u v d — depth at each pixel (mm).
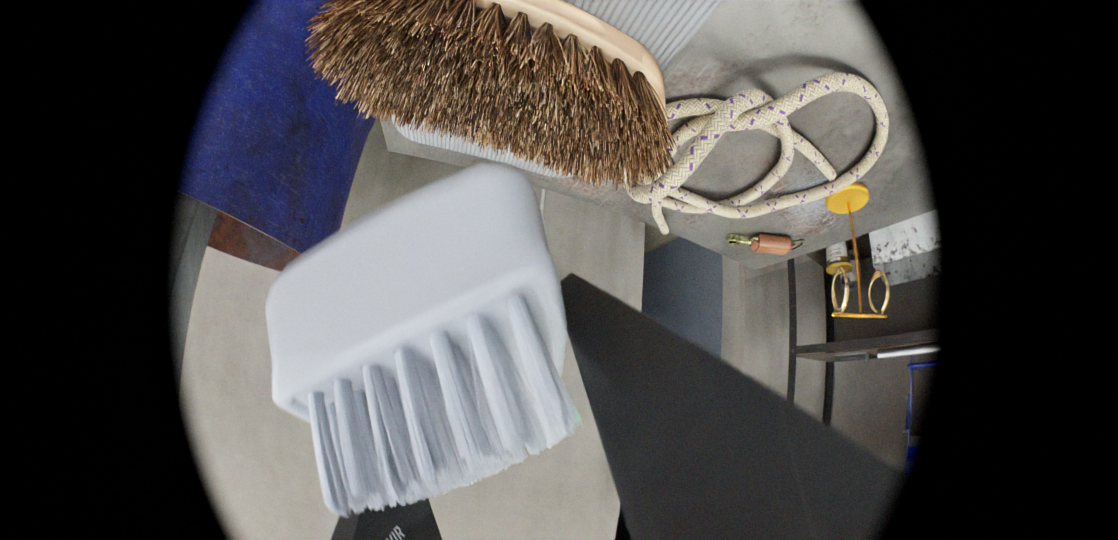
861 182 166
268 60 213
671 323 2301
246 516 699
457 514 1048
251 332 852
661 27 123
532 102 132
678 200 278
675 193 258
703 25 118
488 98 132
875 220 198
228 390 769
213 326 770
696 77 150
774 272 1470
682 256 2283
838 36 85
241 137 204
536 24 119
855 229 226
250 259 531
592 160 169
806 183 199
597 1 117
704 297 1982
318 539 824
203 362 726
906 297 684
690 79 153
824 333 1101
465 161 276
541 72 116
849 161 154
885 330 774
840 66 98
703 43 127
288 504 802
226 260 827
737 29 112
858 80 92
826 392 1011
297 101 271
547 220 1332
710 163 220
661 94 147
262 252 553
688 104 164
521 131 161
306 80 276
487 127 158
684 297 2195
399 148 259
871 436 747
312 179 333
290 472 835
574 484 1213
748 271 1672
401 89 130
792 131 152
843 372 960
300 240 328
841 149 149
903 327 686
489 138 161
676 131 193
